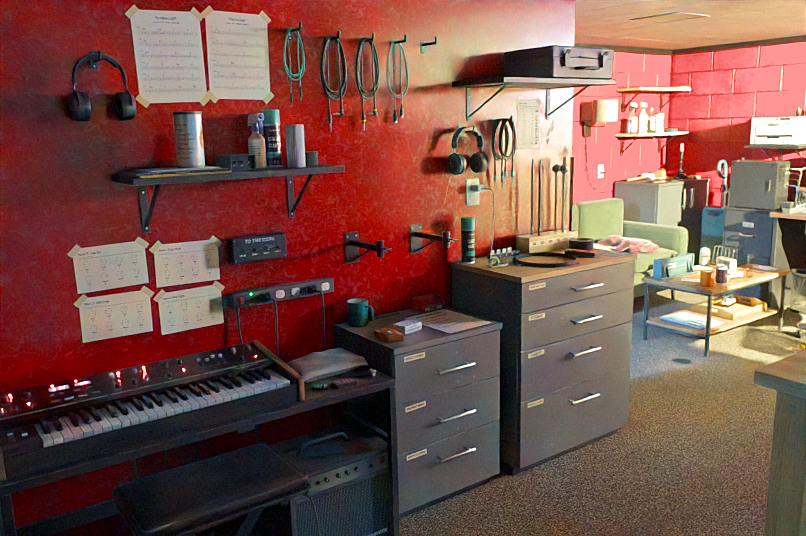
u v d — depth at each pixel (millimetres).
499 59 3061
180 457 2481
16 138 2045
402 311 2928
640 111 6335
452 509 2697
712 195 6337
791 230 5321
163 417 1937
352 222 2750
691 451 3119
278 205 2557
